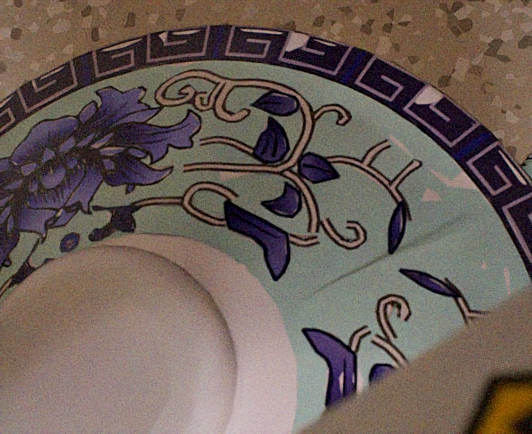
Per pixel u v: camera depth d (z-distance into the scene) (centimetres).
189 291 12.6
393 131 14.8
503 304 5.3
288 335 13.4
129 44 16.1
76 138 15.5
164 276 12.6
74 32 30.0
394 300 13.8
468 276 14.1
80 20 30.0
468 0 27.8
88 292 12.7
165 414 12.3
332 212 14.2
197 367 12.3
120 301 12.6
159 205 14.3
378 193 14.4
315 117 14.9
